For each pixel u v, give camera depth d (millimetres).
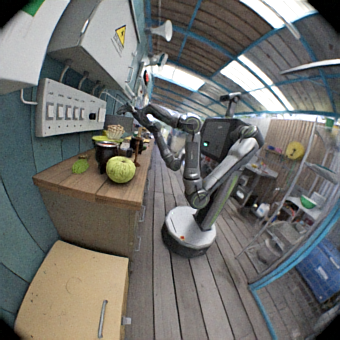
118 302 216
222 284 668
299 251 375
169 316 418
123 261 367
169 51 1580
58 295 148
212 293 595
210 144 726
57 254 272
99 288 238
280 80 1013
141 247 927
